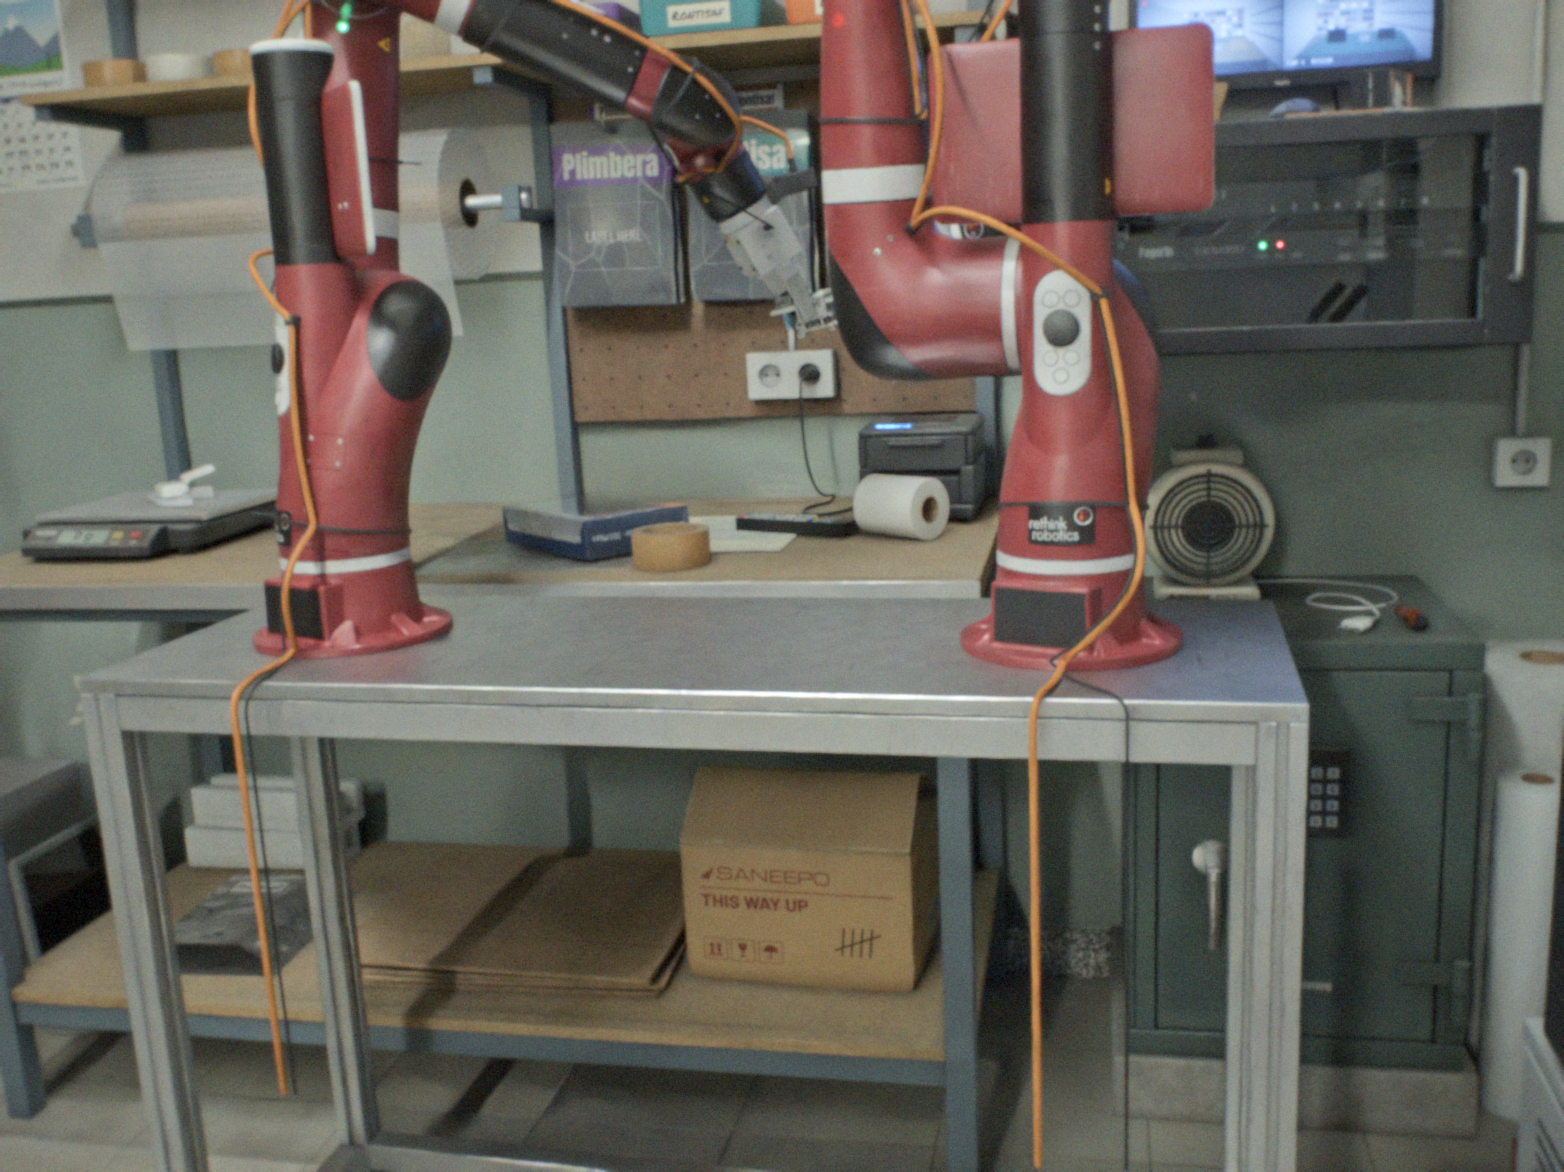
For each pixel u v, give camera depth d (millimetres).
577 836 2745
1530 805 2004
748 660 1412
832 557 1971
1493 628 2341
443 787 2780
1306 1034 2090
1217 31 2154
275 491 2450
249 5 2536
